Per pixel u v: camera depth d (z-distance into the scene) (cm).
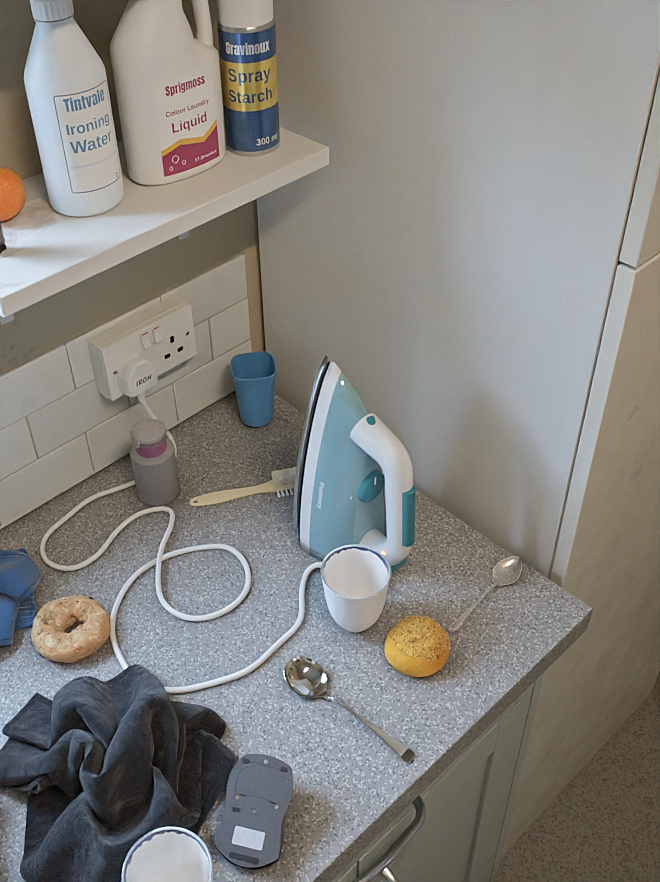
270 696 105.9
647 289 93.4
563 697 144.4
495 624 111.6
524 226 97.1
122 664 109.6
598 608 134.7
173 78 96.3
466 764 120.9
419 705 104.0
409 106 101.7
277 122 106.8
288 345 141.8
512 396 109.9
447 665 107.7
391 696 105.0
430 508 126.4
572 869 176.1
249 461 135.5
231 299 137.7
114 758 92.7
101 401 129.6
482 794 134.9
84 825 90.3
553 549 116.9
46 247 94.3
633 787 187.4
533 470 112.9
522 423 110.7
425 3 93.9
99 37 104.9
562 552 116.0
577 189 90.2
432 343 116.5
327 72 108.9
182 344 130.0
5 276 90.5
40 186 104.7
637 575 140.8
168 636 113.0
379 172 109.9
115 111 110.7
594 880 174.4
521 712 127.0
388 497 108.8
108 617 113.5
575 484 108.9
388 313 120.4
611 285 92.7
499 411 112.8
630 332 95.6
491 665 107.3
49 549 124.8
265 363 139.6
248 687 107.0
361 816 94.8
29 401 121.0
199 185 102.7
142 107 97.0
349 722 102.9
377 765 98.9
